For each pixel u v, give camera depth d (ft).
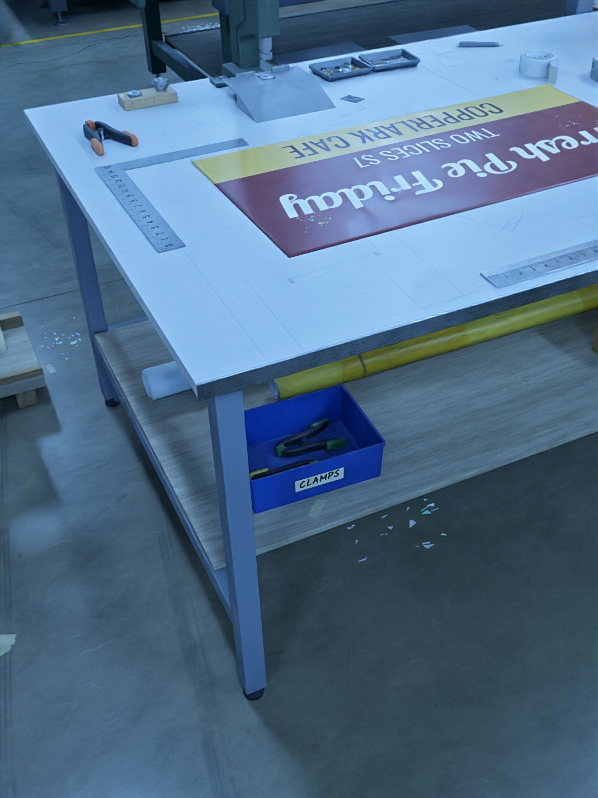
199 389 3.982
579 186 5.484
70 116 6.664
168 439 6.698
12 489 7.555
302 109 6.614
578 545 6.896
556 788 5.357
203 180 5.692
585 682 5.931
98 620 6.437
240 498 4.742
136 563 6.861
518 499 7.310
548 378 7.185
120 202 5.444
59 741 5.684
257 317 4.389
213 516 6.044
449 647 6.178
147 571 6.794
